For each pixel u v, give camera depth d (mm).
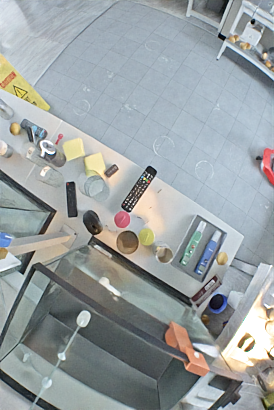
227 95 1341
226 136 1323
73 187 528
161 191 542
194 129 1327
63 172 548
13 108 562
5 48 1400
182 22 1389
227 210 1296
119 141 1328
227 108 1335
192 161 1315
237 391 307
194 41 1373
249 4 828
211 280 517
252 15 840
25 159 552
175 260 529
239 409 368
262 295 388
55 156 486
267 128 1325
